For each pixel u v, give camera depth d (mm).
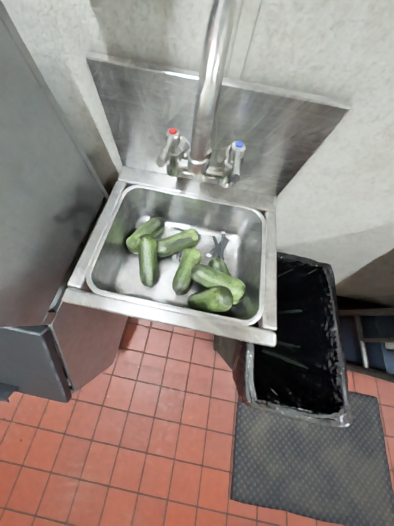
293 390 564
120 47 241
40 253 305
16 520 747
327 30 194
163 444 872
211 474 842
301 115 257
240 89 244
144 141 349
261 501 812
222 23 112
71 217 362
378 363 834
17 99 221
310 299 646
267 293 324
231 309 431
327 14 185
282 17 192
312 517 802
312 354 579
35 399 907
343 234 523
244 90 244
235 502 810
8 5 225
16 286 274
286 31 200
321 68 222
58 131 289
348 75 222
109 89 276
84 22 226
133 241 430
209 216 457
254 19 196
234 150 271
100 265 348
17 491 780
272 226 383
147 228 449
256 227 413
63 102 327
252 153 327
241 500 809
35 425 868
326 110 246
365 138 283
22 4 222
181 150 333
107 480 811
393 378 741
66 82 295
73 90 304
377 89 229
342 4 178
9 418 872
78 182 361
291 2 183
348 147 300
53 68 280
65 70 279
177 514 784
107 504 782
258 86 243
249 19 196
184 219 495
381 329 868
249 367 480
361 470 875
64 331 420
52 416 886
